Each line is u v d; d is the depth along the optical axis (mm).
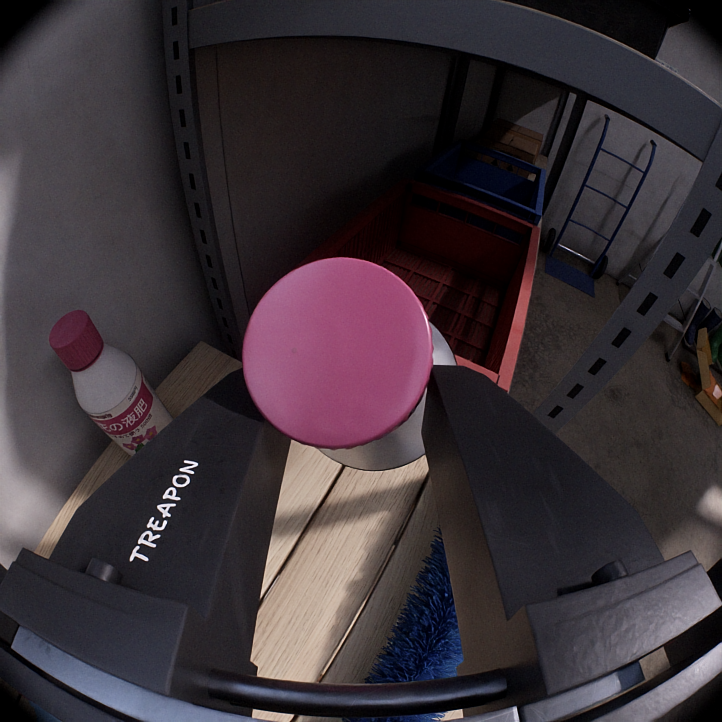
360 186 791
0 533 219
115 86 190
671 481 1226
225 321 493
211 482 58
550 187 1099
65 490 327
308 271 77
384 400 70
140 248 333
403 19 137
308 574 315
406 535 350
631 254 2031
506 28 118
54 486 307
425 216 790
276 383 74
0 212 154
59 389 289
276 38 293
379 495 376
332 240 549
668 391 1586
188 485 57
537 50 121
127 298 346
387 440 115
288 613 287
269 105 391
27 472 261
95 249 274
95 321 312
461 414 78
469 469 63
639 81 101
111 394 257
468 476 61
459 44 138
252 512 62
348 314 74
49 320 251
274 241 586
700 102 85
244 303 589
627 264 2103
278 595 298
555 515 52
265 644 263
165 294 405
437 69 825
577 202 1843
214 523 50
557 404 306
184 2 150
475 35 130
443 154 911
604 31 117
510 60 133
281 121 433
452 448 72
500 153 1036
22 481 254
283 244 617
